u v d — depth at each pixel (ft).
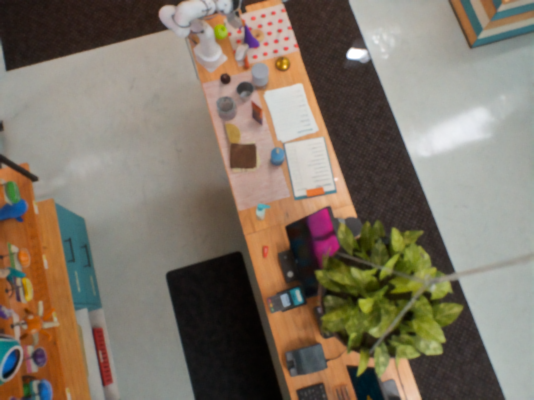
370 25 12.032
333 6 12.170
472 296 10.310
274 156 7.536
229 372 9.917
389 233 10.665
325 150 7.895
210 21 8.549
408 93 11.546
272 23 8.527
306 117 8.044
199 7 6.833
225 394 9.805
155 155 11.184
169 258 10.565
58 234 8.781
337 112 11.422
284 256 7.352
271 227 7.587
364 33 11.975
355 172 11.035
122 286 10.415
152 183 11.010
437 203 10.842
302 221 6.897
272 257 7.461
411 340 4.283
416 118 11.378
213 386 9.850
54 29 12.054
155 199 10.912
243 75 8.266
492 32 11.220
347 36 11.946
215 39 8.455
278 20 8.542
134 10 12.180
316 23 12.047
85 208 10.869
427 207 10.811
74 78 11.710
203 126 11.363
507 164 11.068
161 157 11.170
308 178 7.773
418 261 4.457
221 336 10.098
